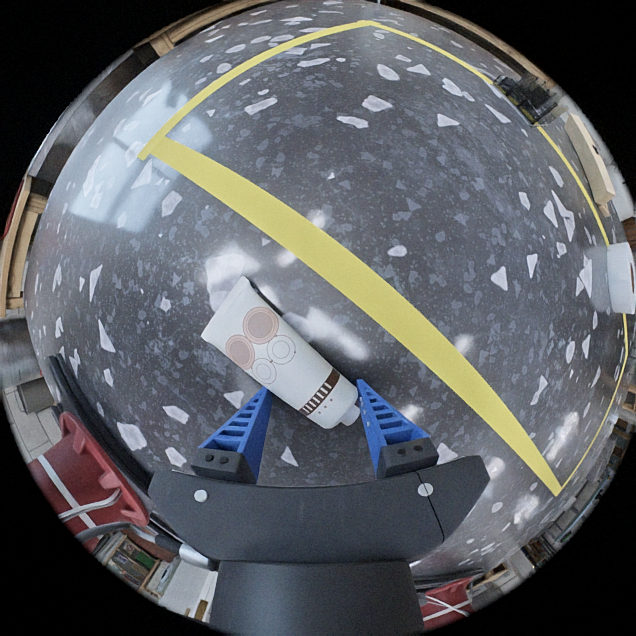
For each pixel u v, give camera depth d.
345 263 0.151
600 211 0.133
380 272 0.152
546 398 0.159
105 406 0.164
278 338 0.133
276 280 0.152
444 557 0.185
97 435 0.146
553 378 0.157
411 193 0.147
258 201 0.148
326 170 0.146
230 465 0.074
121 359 0.159
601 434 0.173
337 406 0.124
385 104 0.139
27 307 0.158
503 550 0.200
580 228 0.141
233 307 0.140
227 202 0.148
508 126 0.134
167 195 0.147
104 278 0.153
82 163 0.137
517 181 0.142
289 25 0.117
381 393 0.158
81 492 0.069
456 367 0.156
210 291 0.153
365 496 0.058
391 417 0.109
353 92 0.138
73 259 0.151
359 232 0.150
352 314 0.154
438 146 0.142
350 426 0.160
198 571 0.278
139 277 0.153
